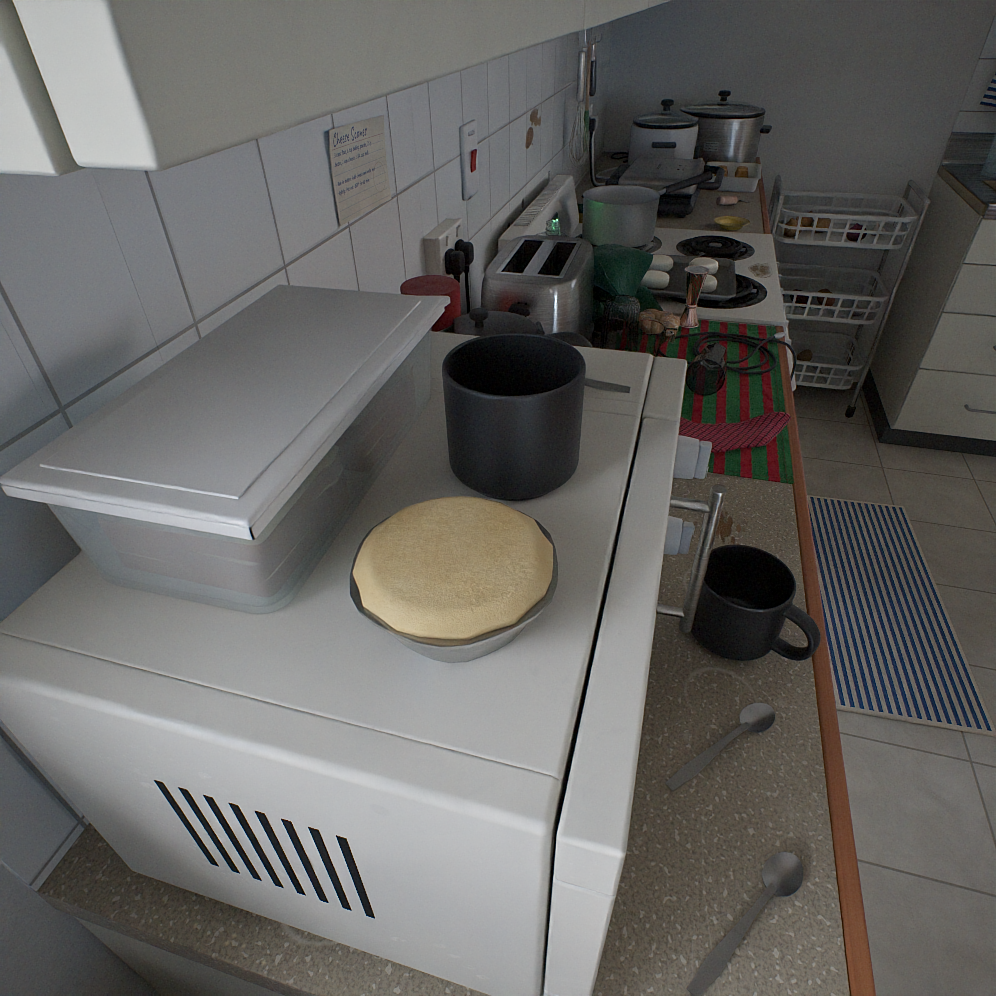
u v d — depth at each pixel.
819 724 0.604
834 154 2.459
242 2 0.118
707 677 0.645
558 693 0.319
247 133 0.125
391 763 0.292
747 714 0.607
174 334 0.550
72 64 0.099
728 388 1.096
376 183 0.845
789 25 2.271
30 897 0.507
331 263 0.774
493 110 1.255
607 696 0.319
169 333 0.544
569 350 0.429
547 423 0.393
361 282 0.853
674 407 0.534
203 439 0.350
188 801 0.365
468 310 1.165
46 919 0.525
